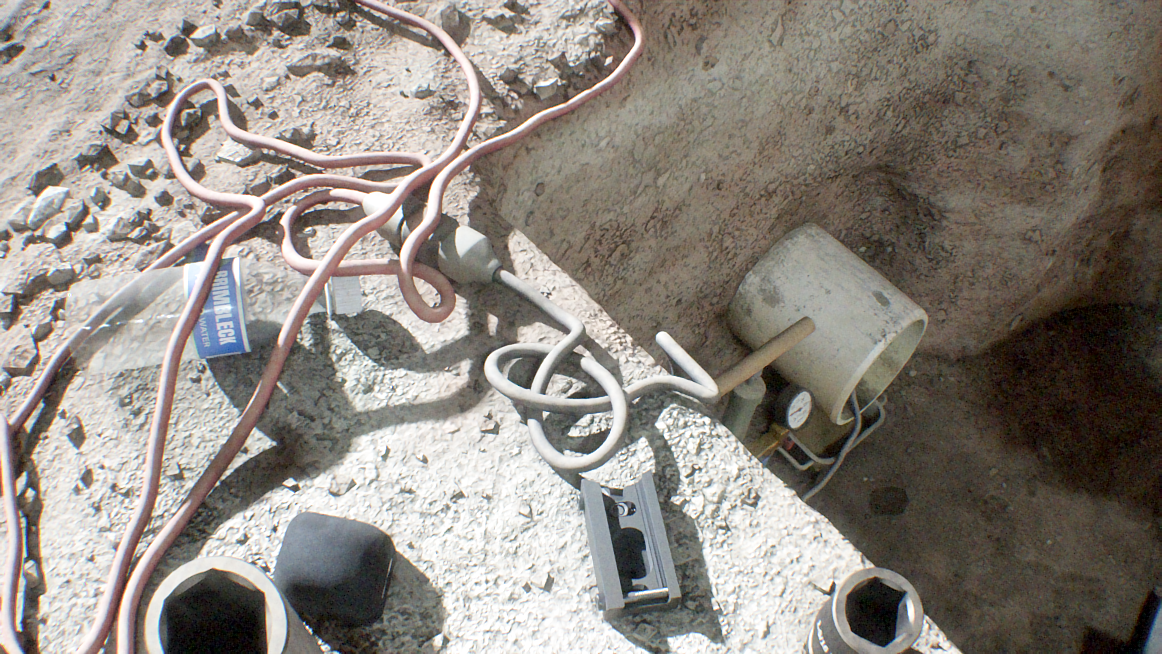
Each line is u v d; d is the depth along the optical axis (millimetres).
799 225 1525
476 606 419
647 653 406
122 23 772
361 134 692
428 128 702
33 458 448
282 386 505
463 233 557
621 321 1098
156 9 780
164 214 615
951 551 1538
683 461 488
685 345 1304
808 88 1111
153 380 499
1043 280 1849
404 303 559
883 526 1576
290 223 590
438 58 772
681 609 425
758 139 1093
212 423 481
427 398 508
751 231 1228
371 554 405
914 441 1723
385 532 444
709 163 1060
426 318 515
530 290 549
